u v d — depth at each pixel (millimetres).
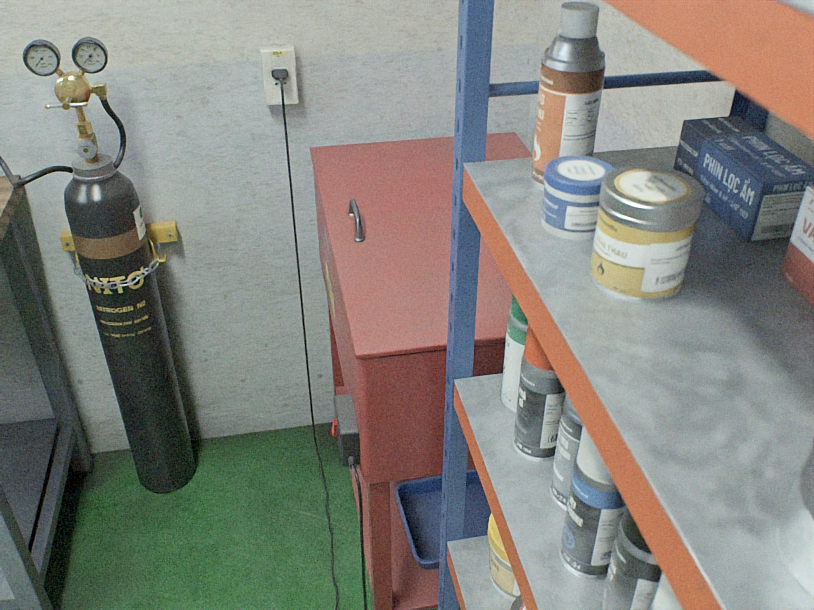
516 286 806
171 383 1980
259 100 1781
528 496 977
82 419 2180
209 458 2238
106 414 2186
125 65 1685
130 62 1683
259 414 2290
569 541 870
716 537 506
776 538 505
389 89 1824
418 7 1733
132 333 1831
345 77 1789
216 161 1841
